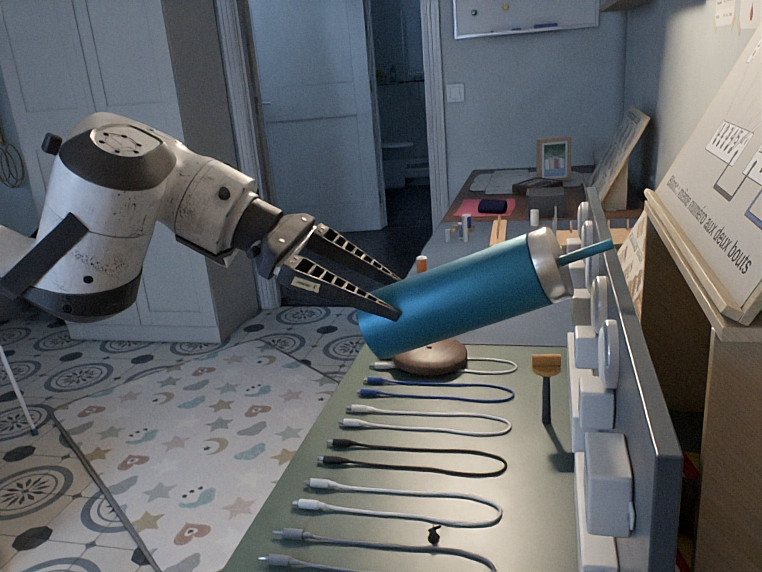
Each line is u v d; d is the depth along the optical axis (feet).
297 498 2.695
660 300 2.944
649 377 1.459
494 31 9.612
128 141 1.946
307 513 2.599
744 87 2.397
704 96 4.620
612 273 2.135
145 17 9.272
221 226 2.118
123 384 9.538
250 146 11.216
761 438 1.735
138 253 2.013
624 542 1.661
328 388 8.911
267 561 2.362
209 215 2.112
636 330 1.701
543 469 2.748
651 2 7.041
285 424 8.098
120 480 7.237
